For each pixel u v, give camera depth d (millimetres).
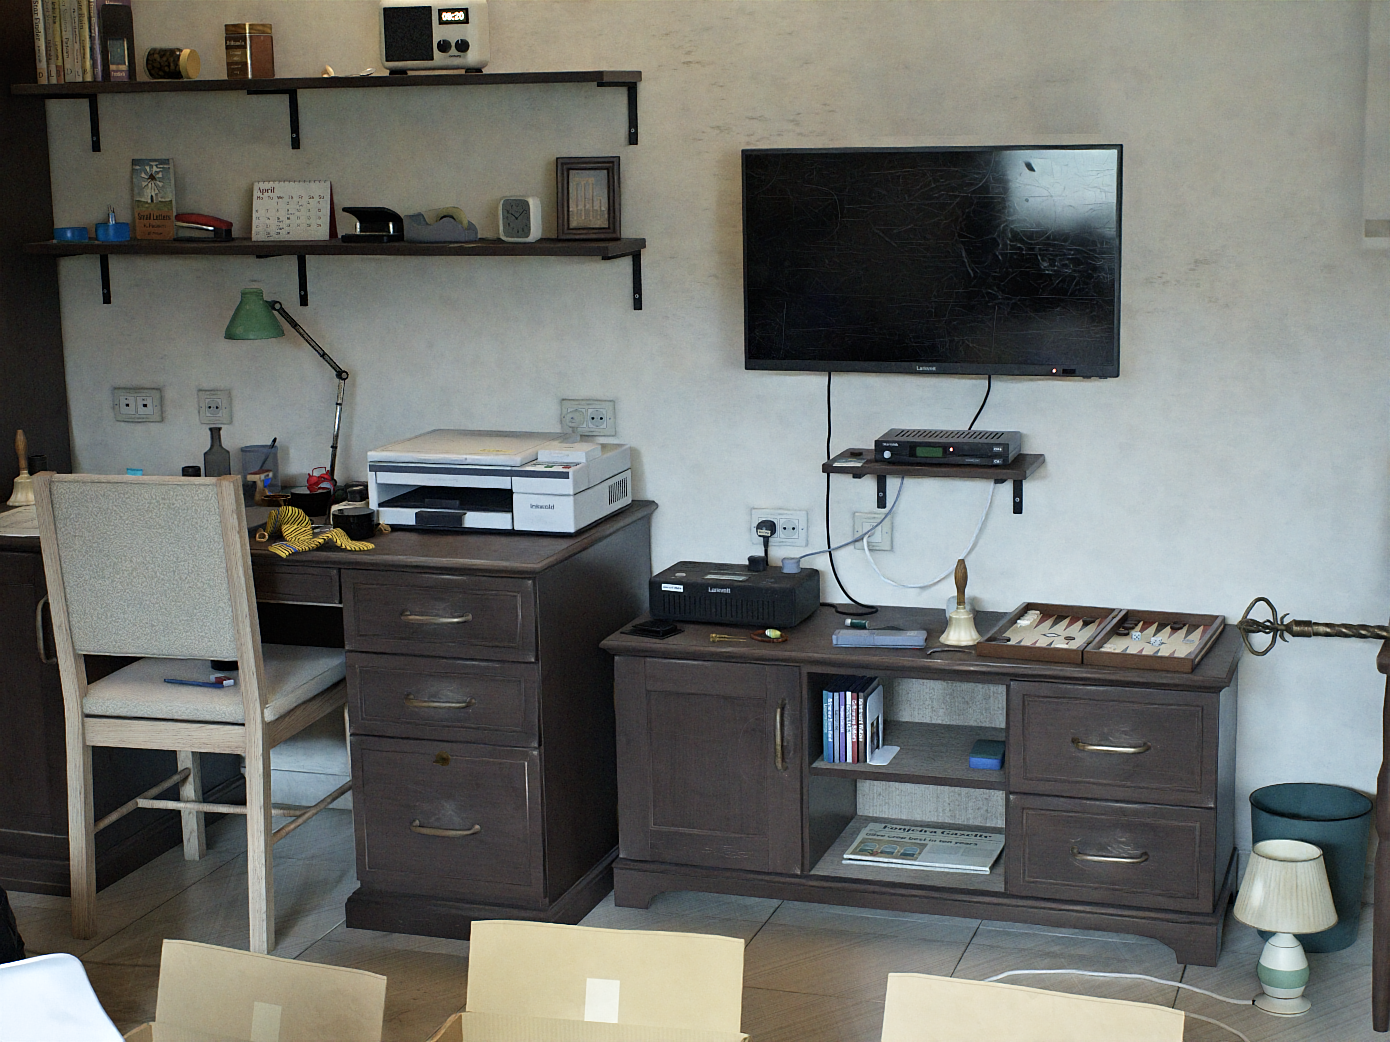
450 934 4306
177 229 4980
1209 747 4027
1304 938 4144
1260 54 4180
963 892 4229
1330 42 4137
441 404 4852
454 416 4847
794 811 4309
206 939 4332
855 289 4289
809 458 4608
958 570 4252
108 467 5151
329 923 4404
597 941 3142
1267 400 4292
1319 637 4344
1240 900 3876
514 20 4637
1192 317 4309
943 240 4217
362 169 4809
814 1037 3826
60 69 4792
